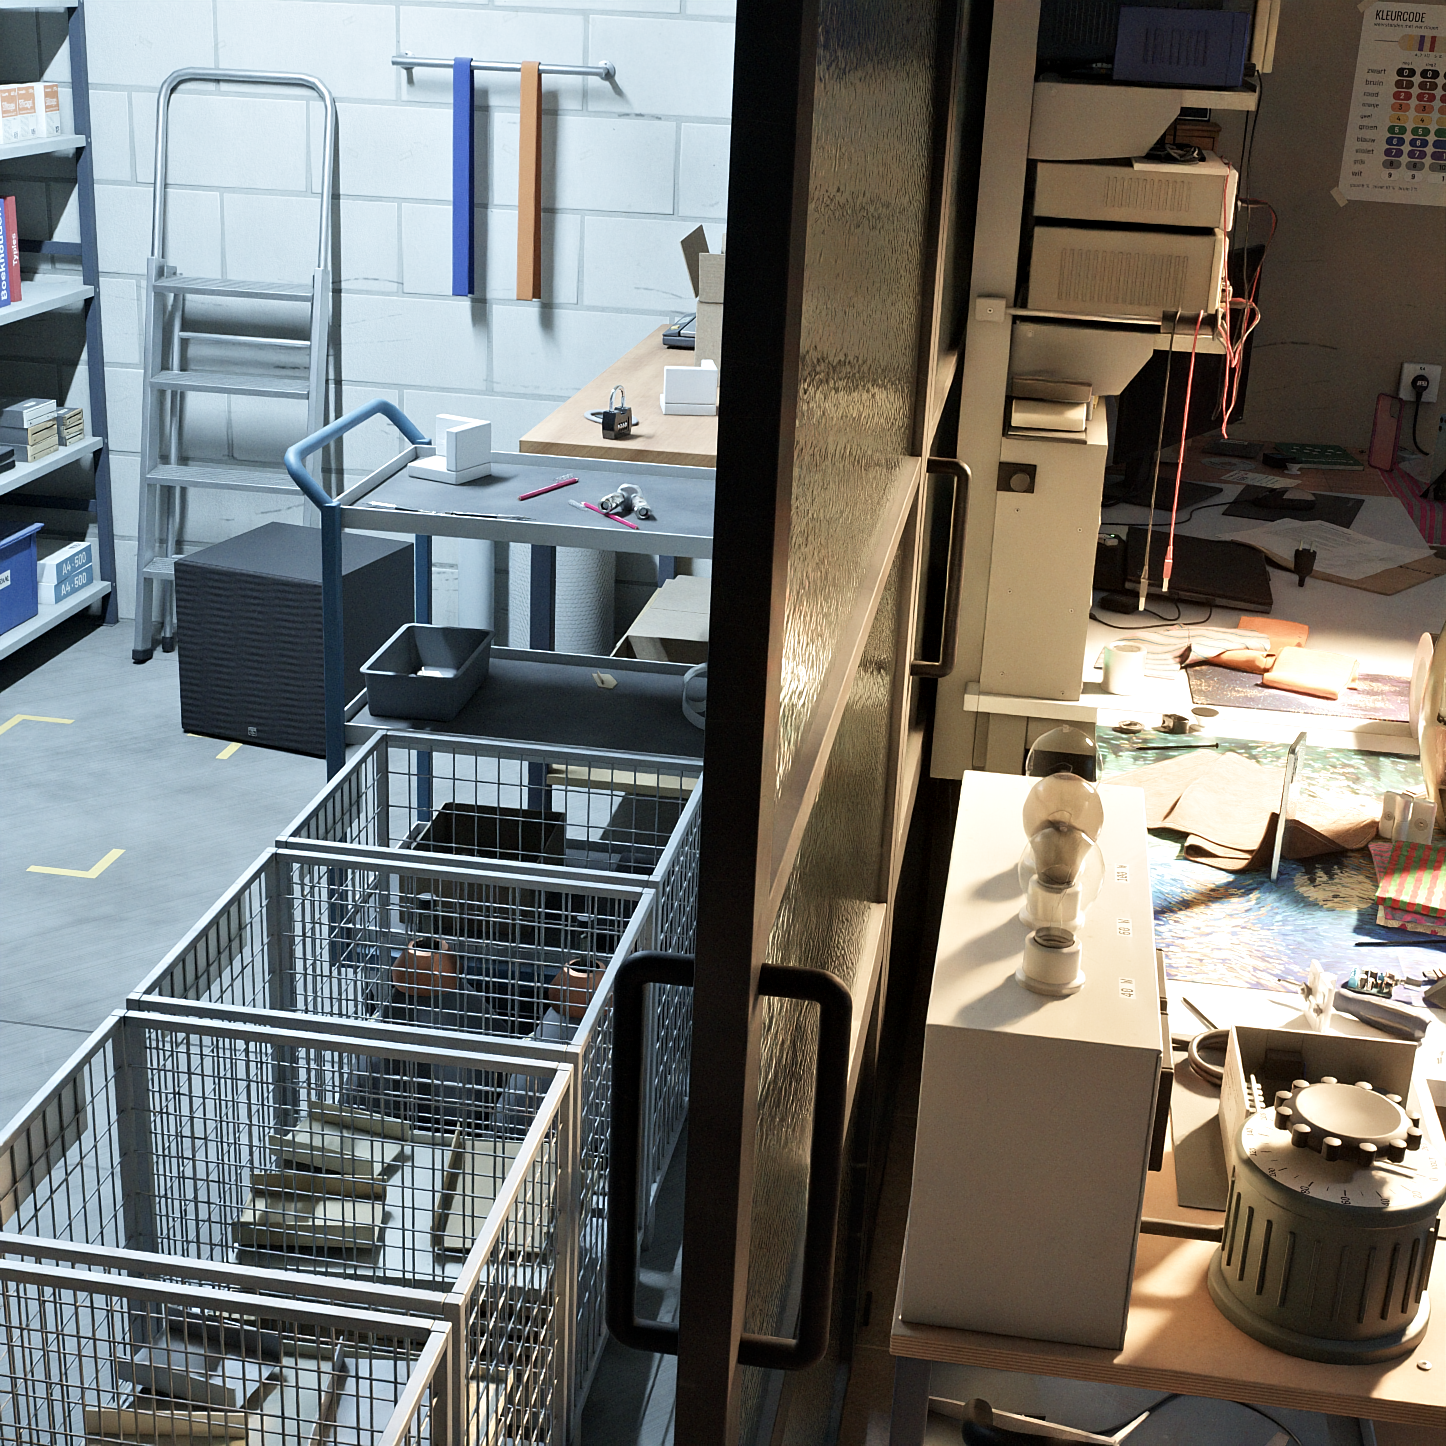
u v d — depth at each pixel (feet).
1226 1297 4.860
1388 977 6.984
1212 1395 4.660
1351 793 8.782
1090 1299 4.684
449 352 16.764
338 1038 7.426
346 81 16.172
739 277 3.153
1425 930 7.491
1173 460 14.917
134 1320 7.934
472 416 16.909
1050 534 9.517
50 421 16.636
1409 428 15.751
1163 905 7.627
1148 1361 4.687
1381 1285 4.671
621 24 15.698
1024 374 9.572
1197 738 9.344
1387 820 8.294
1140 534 12.250
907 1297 4.760
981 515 9.703
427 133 16.205
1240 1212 4.814
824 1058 3.714
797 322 3.311
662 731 11.056
